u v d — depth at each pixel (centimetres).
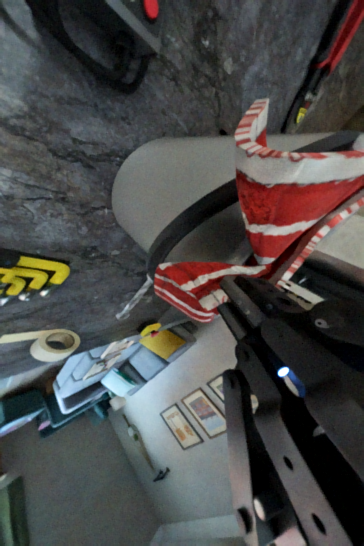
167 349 161.0
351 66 31.1
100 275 34.8
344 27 24.4
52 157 17.6
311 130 38.5
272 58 22.4
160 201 15.3
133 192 18.6
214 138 15.5
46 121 15.5
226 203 9.0
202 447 184.4
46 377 211.6
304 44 23.4
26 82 13.5
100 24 13.1
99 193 22.8
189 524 189.8
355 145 7.5
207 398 179.6
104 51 14.5
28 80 13.4
